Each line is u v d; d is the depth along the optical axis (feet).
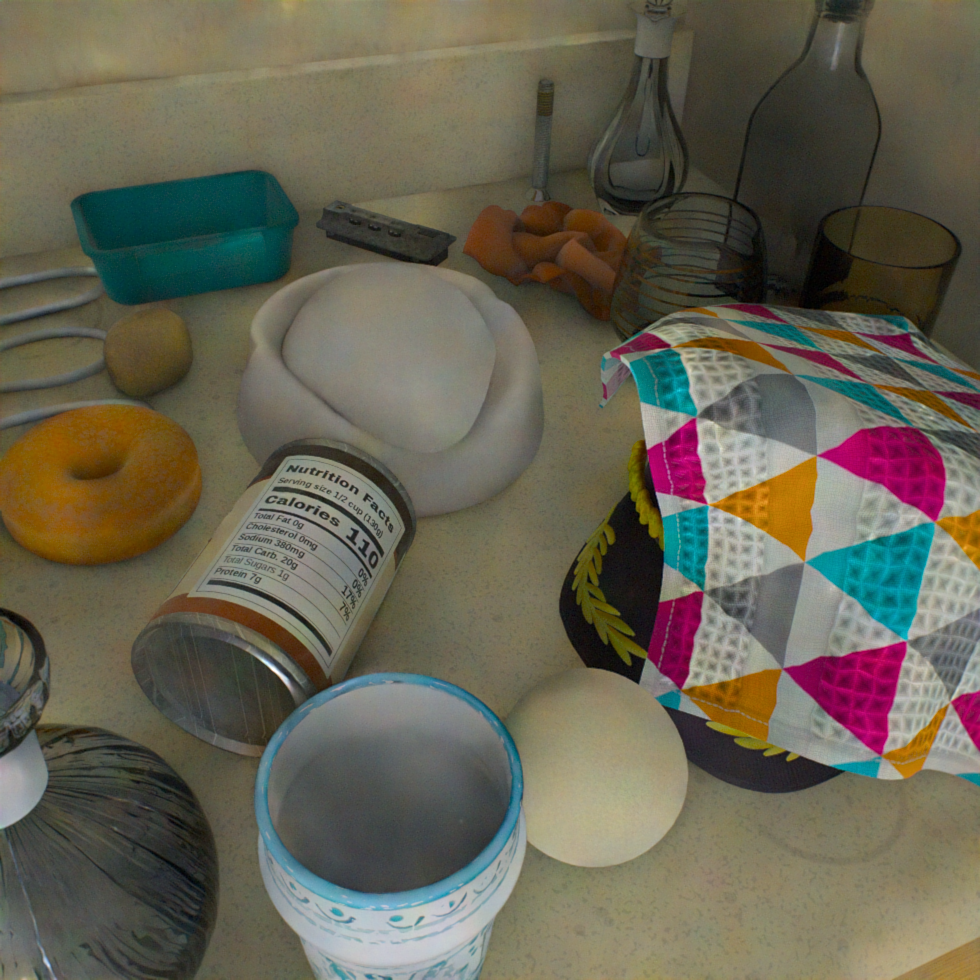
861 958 1.160
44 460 1.565
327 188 2.509
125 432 1.630
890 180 2.168
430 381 1.700
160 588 1.542
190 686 1.271
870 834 1.261
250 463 1.774
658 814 1.104
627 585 1.444
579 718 1.114
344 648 1.276
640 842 1.111
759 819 1.272
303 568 1.258
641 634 1.401
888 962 1.173
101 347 2.038
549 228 2.369
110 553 1.527
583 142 2.718
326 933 0.889
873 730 1.166
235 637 1.161
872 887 1.207
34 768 0.896
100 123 2.210
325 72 2.336
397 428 1.701
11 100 2.133
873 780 1.320
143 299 2.143
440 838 1.136
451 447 1.691
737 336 1.364
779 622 1.253
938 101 2.005
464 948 0.964
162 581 1.553
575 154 2.731
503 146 2.631
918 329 1.769
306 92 2.346
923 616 1.159
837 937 1.163
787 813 1.280
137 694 1.391
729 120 2.626
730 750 1.309
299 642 1.200
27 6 2.086
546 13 2.535
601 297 2.119
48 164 2.219
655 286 1.843
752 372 1.215
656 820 1.105
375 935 0.873
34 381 1.909
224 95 2.277
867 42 2.137
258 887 1.185
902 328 1.738
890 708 1.165
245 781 1.292
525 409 1.748
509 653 1.465
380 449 1.648
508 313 1.869
